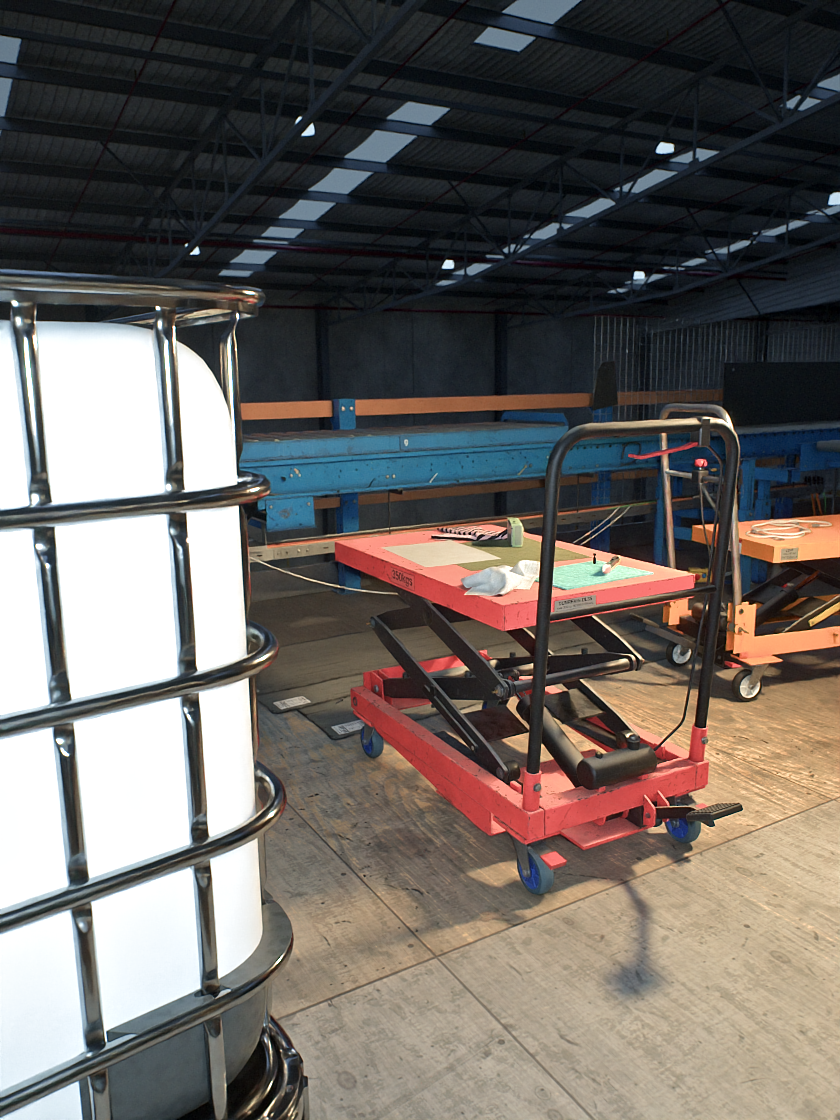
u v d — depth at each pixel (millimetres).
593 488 5391
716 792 2338
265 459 3551
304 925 1797
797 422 5941
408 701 2614
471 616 1908
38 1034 999
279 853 2072
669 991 1587
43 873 976
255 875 1189
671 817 1918
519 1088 1376
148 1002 1077
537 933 1759
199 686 1018
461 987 1606
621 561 2193
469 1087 1380
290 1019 1533
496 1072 1409
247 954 1175
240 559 1123
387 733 2380
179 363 1023
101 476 952
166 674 1030
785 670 3286
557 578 2003
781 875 1947
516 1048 1458
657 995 1577
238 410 1162
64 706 932
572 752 2078
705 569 4667
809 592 4443
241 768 1135
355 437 3737
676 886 1912
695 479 2977
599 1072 1405
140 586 996
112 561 973
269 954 1182
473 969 1655
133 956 1056
